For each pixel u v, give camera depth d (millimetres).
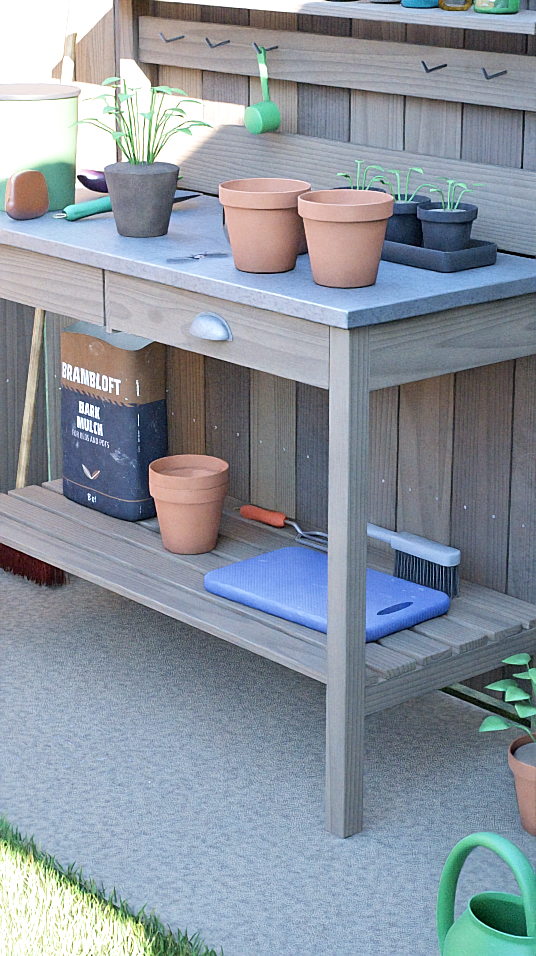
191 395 4381
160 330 3491
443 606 3591
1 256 3819
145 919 3087
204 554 3906
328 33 3855
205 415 4363
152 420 4047
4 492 4777
